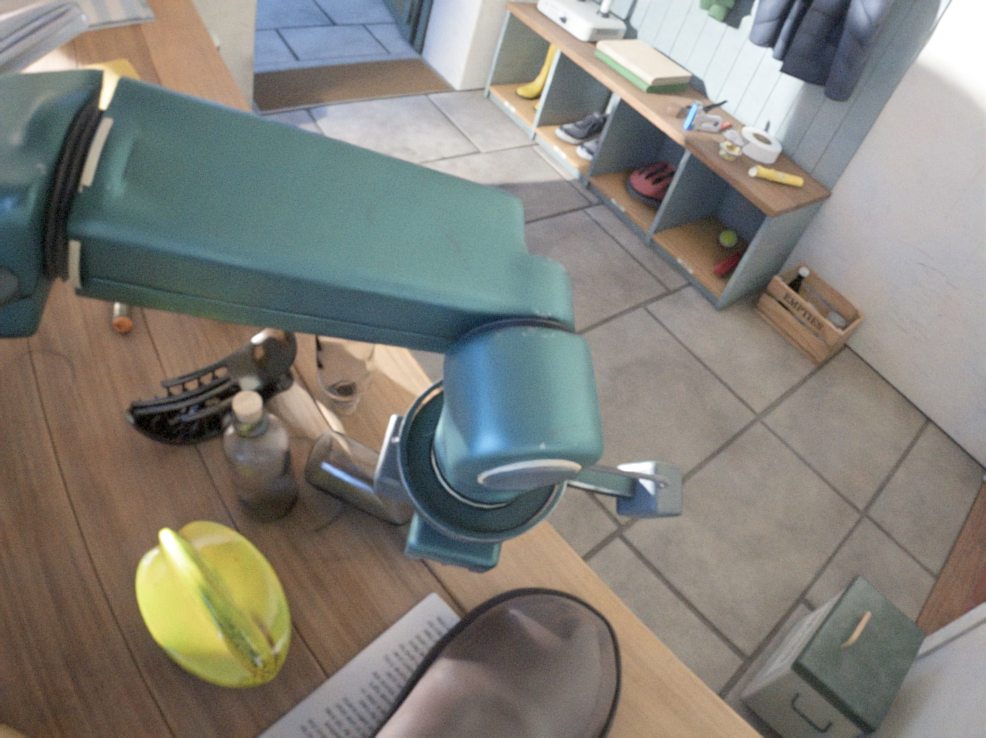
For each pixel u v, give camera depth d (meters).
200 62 0.566
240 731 0.223
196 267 0.112
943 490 2.026
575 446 0.165
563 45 2.201
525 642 0.287
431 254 0.158
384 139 2.050
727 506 1.600
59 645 0.194
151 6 0.592
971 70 1.837
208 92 0.539
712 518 1.551
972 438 2.223
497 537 0.216
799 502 1.718
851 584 1.238
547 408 0.163
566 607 0.316
